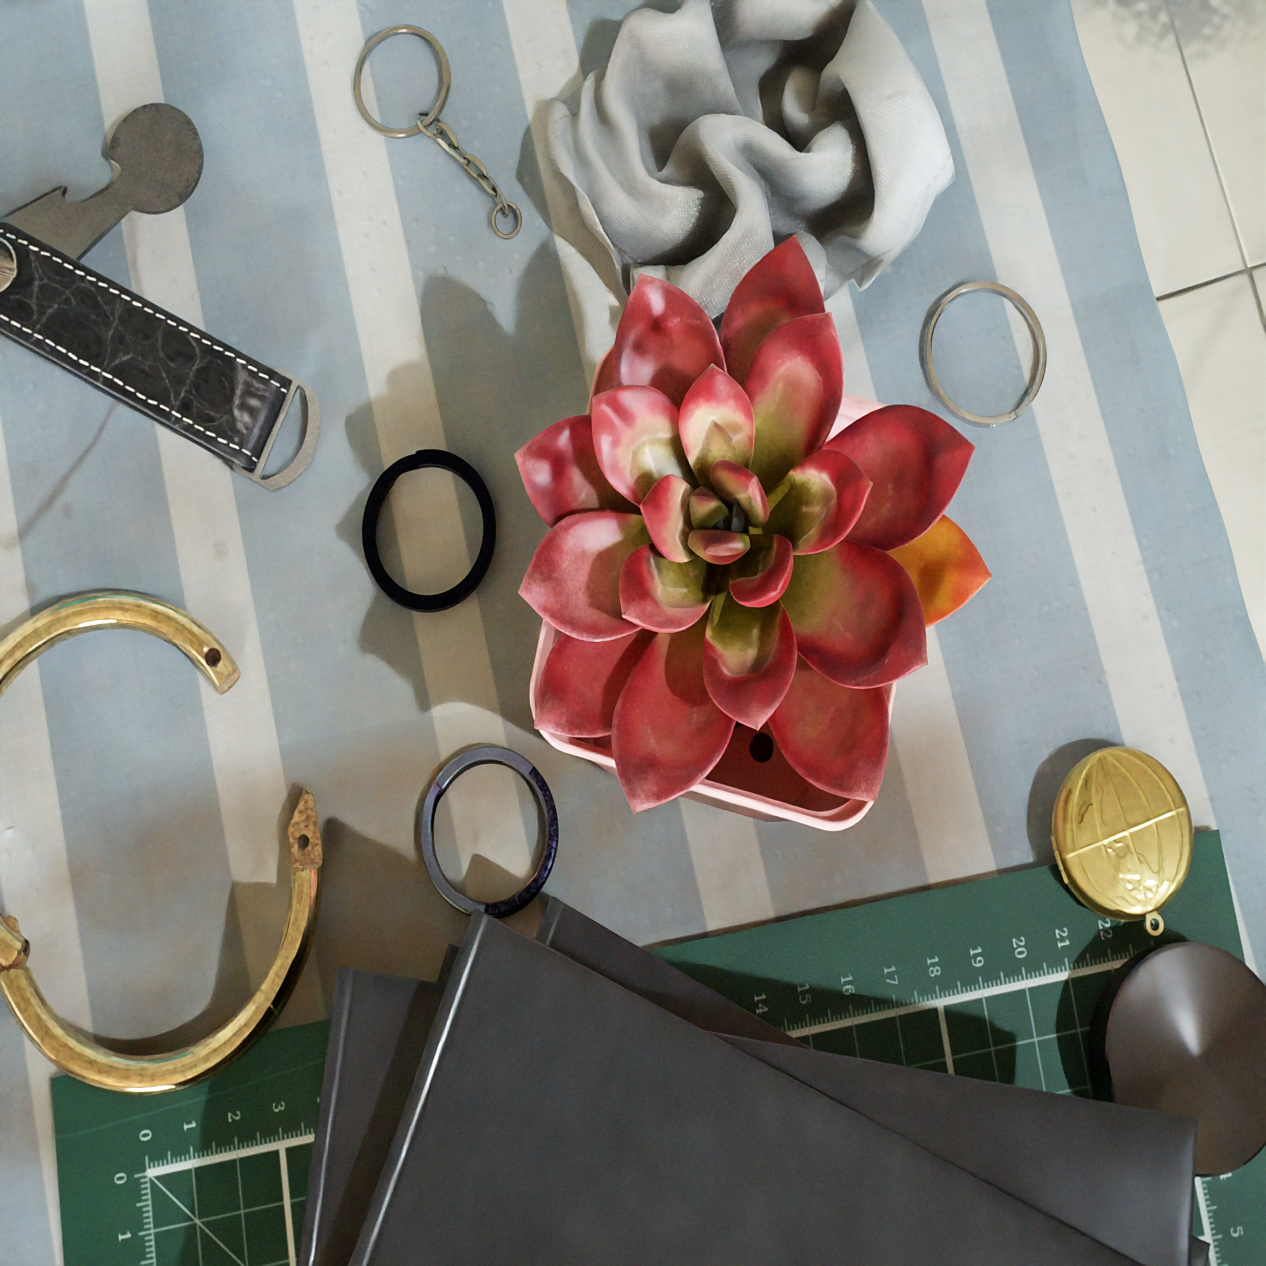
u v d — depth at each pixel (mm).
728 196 389
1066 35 421
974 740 386
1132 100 1398
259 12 422
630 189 396
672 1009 345
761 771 383
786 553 305
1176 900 376
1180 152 1389
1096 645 391
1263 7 1413
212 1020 375
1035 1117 319
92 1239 363
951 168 386
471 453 400
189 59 419
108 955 378
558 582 316
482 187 413
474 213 411
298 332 406
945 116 416
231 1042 363
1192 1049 357
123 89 418
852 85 380
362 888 381
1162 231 1376
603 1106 311
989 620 392
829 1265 306
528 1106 311
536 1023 314
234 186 413
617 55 403
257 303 407
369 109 417
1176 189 1383
